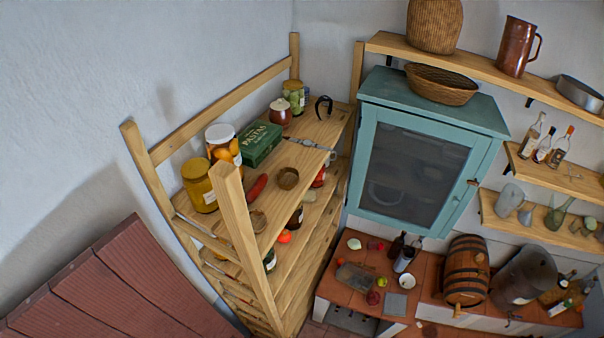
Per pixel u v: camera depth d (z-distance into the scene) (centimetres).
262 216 67.5
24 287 26.4
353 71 109.4
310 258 122.4
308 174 81.1
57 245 35.5
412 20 73.4
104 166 47.0
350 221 174.4
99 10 35.4
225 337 84.0
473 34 81.4
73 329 26.5
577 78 64.7
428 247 156.5
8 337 14.9
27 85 26.1
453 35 69.0
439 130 78.3
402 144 88.6
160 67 56.3
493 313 112.5
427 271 146.3
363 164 100.3
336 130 101.1
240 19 79.3
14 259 25.1
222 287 105.0
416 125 81.3
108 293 33.7
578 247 74.9
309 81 128.2
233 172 38.5
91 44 36.6
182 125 68.5
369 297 129.9
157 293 45.8
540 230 87.6
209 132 67.4
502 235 124.1
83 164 41.4
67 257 37.9
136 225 37.6
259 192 72.2
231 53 81.1
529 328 106.7
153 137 60.3
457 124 73.1
